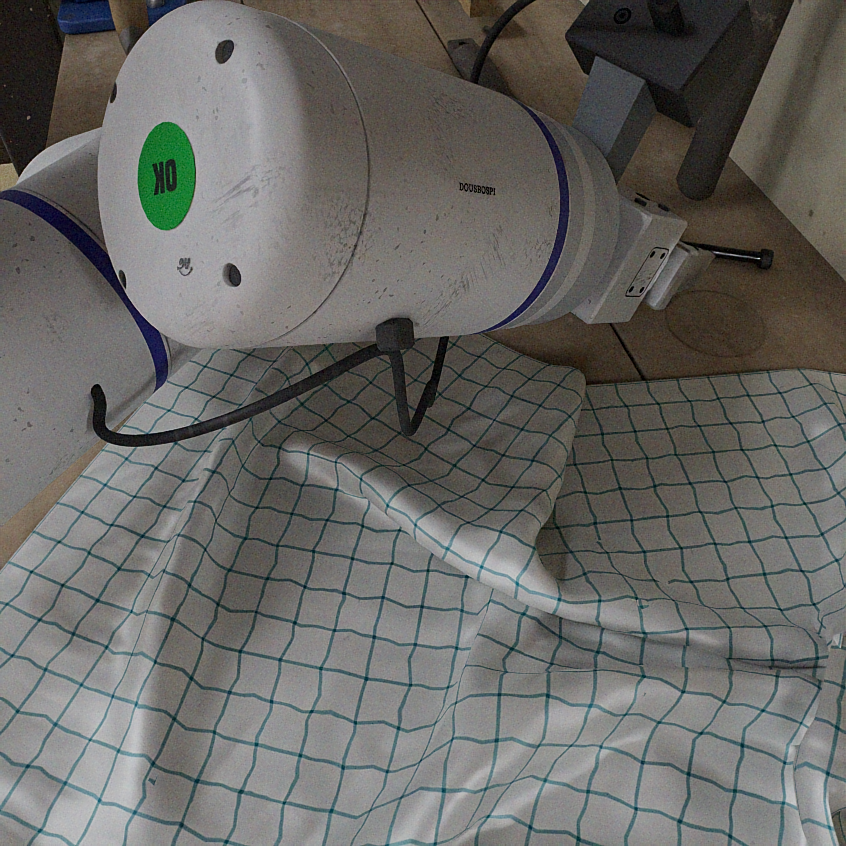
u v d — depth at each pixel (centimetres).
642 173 58.8
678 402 43.0
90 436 29.3
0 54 101.9
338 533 37.5
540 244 28.0
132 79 22.0
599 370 45.1
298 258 20.0
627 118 33.5
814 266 51.5
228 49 19.4
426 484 38.2
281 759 30.5
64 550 36.8
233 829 28.8
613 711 29.5
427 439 41.3
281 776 30.1
